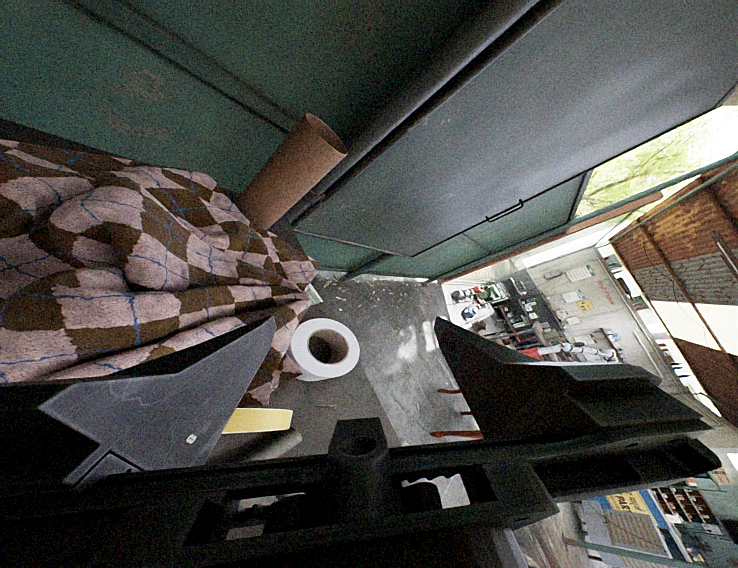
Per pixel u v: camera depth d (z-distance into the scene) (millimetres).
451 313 2975
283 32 362
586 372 58
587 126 625
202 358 71
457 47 341
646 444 54
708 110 720
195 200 273
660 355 4300
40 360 141
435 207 824
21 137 216
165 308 174
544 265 4937
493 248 2200
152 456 58
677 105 650
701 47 480
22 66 321
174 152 492
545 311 5082
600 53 427
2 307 133
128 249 174
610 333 4467
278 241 381
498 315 5211
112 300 147
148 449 57
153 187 247
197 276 232
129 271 176
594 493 54
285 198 311
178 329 191
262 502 214
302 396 305
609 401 57
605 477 59
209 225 289
